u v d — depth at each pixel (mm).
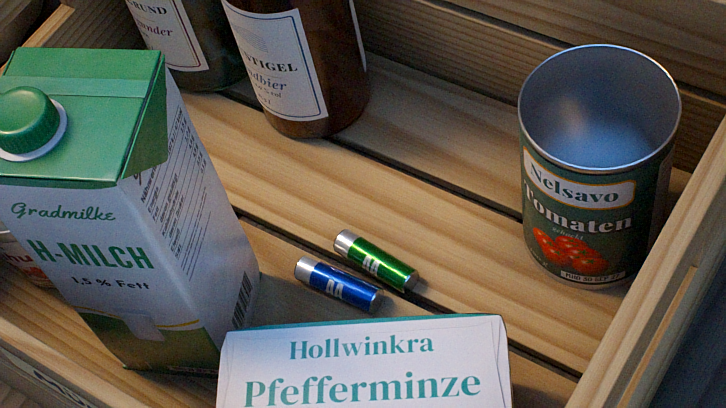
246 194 615
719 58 498
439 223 583
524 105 493
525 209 531
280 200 609
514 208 580
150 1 593
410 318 469
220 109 654
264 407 456
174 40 619
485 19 580
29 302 597
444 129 618
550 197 490
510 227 574
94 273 464
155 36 622
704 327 535
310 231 593
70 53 436
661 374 509
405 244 579
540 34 568
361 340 466
